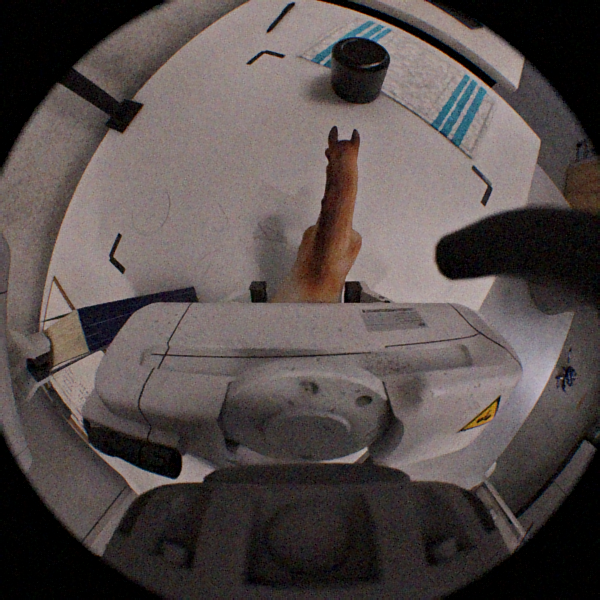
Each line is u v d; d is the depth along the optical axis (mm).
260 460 312
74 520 166
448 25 171
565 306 278
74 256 284
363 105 243
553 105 707
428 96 230
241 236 272
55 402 314
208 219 271
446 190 254
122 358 83
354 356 94
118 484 339
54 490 184
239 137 256
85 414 68
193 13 180
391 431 79
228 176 263
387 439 81
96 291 289
